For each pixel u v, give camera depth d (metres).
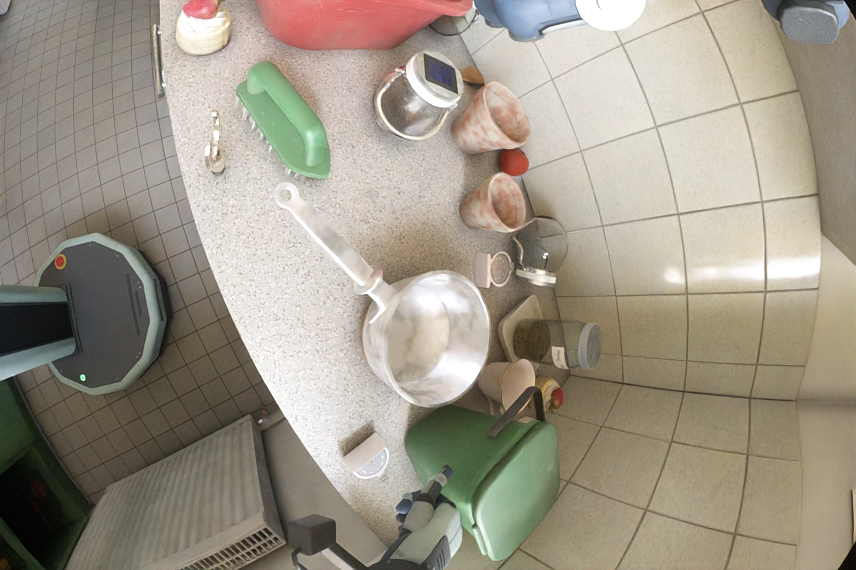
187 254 0.904
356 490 0.338
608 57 0.324
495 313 0.504
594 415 0.503
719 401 0.336
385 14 0.289
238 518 0.402
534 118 0.489
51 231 0.549
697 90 0.241
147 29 0.688
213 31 0.218
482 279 0.487
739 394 0.308
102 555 0.235
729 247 0.288
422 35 0.449
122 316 0.594
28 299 0.297
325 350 0.333
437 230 0.438
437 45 0.469
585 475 0.383
